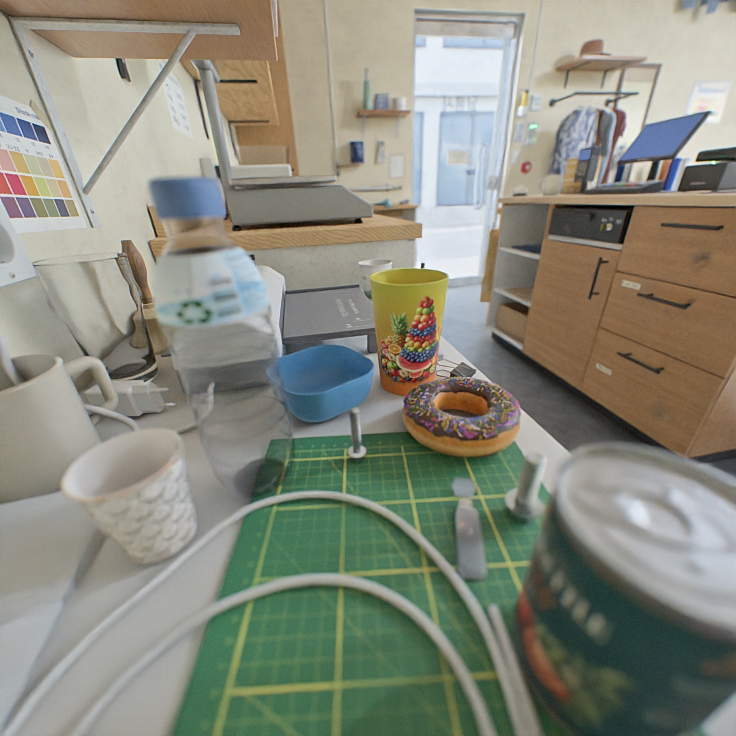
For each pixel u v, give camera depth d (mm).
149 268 657
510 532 216
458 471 264
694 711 100
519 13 2702
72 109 480
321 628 172
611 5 2789
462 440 259
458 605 179
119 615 182
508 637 165
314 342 521
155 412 360
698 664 90
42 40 436
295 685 152
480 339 2371
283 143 2157
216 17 406
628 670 102
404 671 155
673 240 1098
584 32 2837
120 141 457
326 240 726
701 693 95
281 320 501
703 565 96
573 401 1640
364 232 735
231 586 193
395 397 370
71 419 265
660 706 102
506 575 192
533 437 301
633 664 100
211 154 1335
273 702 147
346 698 148
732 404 1076
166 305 174
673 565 97
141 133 702
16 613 181
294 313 526
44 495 255
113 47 469
